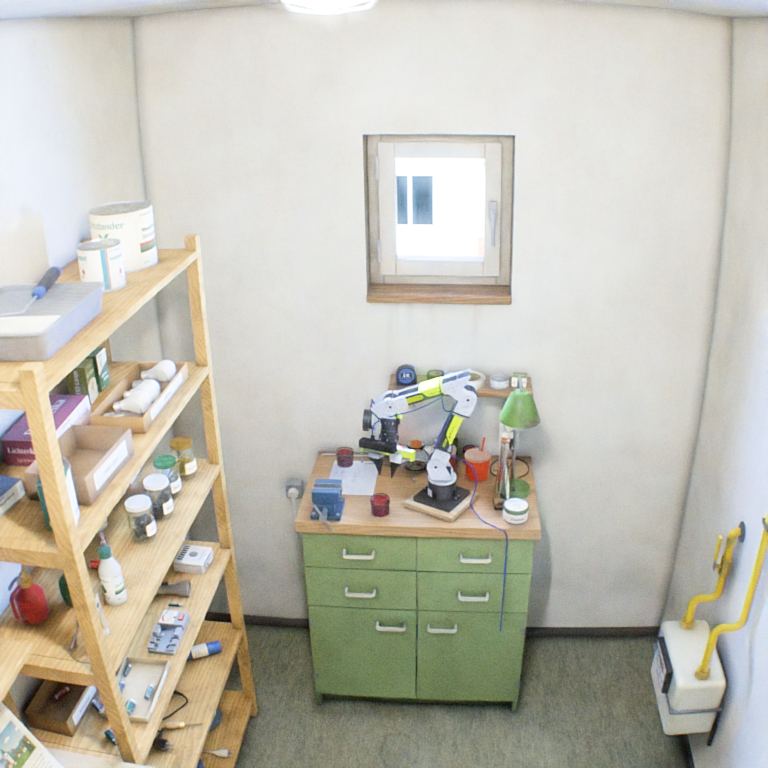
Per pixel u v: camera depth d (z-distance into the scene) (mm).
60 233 2144
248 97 2592
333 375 2979
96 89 2289
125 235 2033
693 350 2801
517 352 2873
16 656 1561
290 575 3375
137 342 2749
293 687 3146
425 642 2847
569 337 2831
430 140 2716
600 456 3009
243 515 3273
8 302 1724
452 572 2709
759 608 2159
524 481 2831
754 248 2300
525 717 2955
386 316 2866
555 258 2720
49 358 1517
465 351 2891
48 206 2061
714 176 2540
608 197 2614
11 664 1536
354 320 2884
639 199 2604
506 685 2902
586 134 2536
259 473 3182
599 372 2873
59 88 2052
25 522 1624
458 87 2517
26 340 1479
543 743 2825
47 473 1449
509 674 2878
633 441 2971
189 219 2786
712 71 2394
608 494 3073
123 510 2288
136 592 1939
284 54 2522
